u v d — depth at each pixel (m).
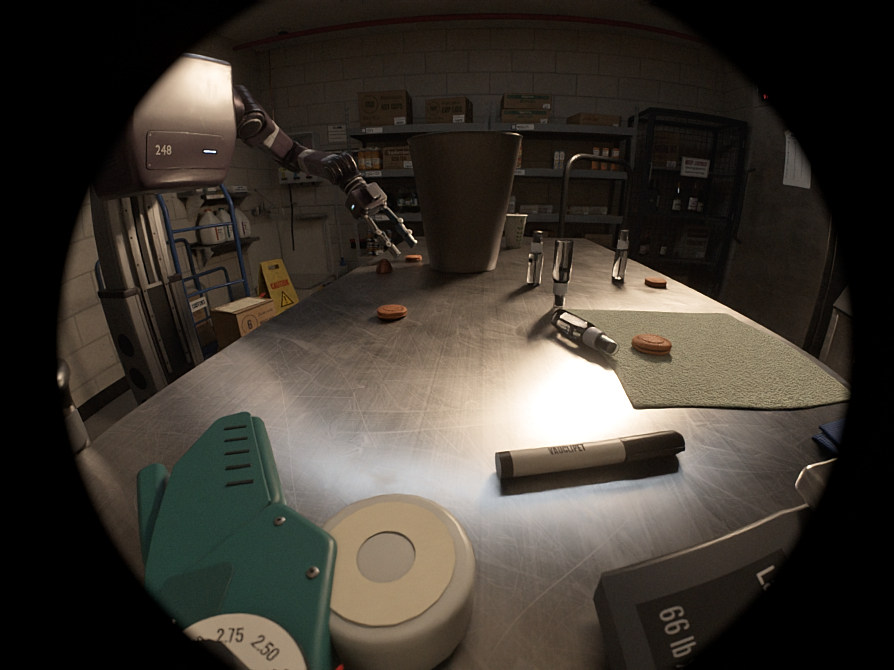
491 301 0.592
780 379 0.330
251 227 3.222
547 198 3.358
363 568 0.128
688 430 0.262
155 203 0.693
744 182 1.691
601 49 2.772
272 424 0.274
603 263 0.926
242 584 0.114
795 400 0.290
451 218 0.752
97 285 1.727
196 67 0.530
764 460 0.224
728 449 0.238
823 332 1.348
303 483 0.216
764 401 0.292
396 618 0.110
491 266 0.830
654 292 0.649
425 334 0.453
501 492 0.211
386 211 0.947
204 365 0.370
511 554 0.172
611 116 2.685
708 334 0.449
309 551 0.129
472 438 0.259
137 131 0.454
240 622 0.096
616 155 2.793
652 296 0.624
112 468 0.213
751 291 1.752
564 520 0.191
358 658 0.105
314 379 0.343
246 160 3.052
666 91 2.853
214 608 0.103
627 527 0.184
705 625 0.098
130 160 0.469
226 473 0.172
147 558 0.120
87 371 1.675
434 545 0.137
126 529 0.168
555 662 0.123
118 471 0.212
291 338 0.442
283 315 0.528
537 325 0.483
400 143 3.257
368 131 2.817
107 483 0.199
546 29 2.748
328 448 0.248
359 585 0.121
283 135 0.924
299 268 3.843
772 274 1.587
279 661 0.086
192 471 0.171
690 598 0.109
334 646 0.106
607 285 0.697
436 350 0.406
